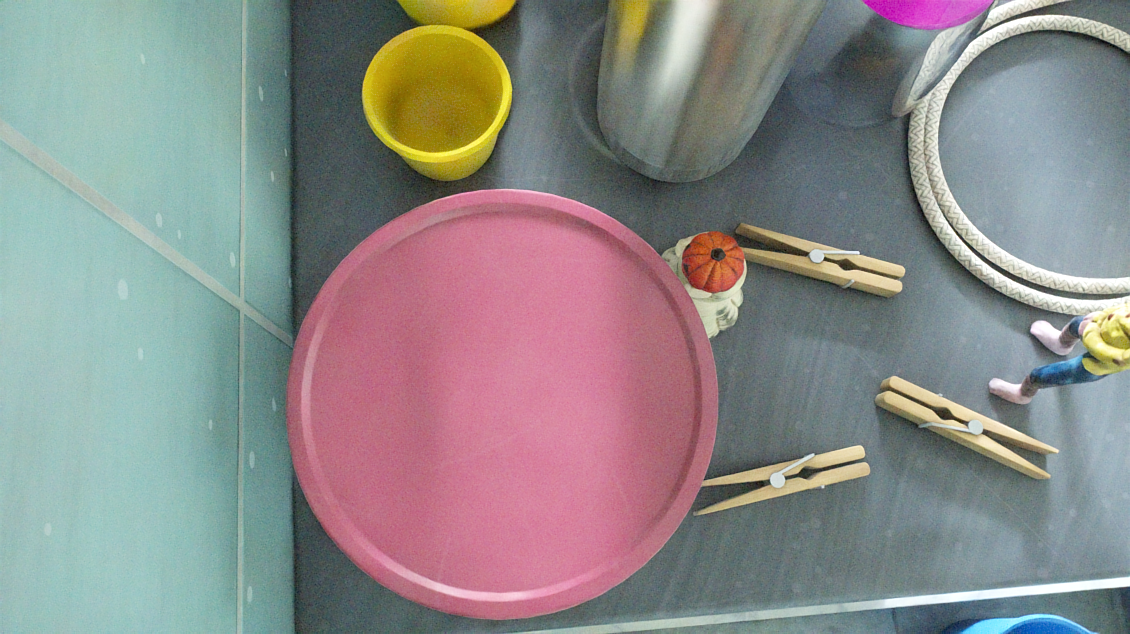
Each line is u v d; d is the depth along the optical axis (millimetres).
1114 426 355
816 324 363
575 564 241
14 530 158
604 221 265
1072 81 394
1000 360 361
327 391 251
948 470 349
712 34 251
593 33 394
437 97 372
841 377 357
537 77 387
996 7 403
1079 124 389
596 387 254
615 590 334
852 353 360
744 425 351
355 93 383
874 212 376
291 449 245
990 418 355
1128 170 384
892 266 359
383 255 262
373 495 244
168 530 224
